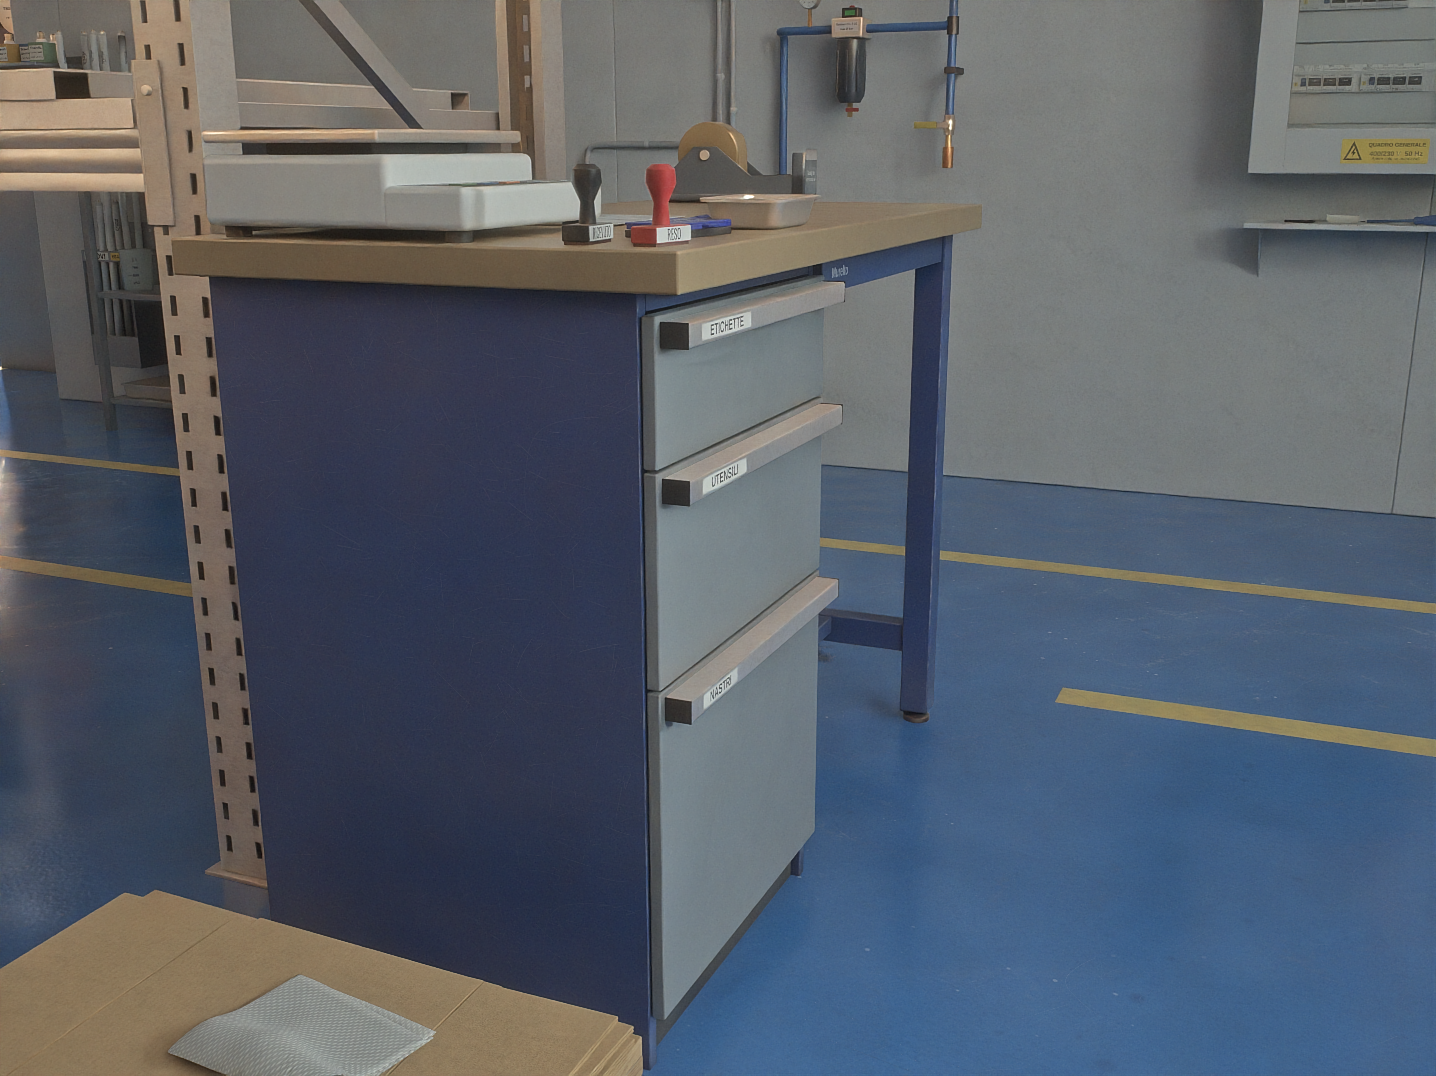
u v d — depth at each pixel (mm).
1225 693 2698
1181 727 2541
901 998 1735
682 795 1556
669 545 1456
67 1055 1302
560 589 1487
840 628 2580
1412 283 3836
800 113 4384
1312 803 2246
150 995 1394
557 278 1364
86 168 1814
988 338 4326
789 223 1666
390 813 1657
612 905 1562
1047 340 4258
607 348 1395
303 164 1464
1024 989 1753
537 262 1368
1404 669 2818
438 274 1415
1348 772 2356
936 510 2460
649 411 1397
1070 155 4102
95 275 5093
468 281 1404
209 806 2247
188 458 1892
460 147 1636
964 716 2593
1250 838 2133
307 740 1681
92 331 5562
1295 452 4060
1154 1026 1678
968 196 4245
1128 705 2640
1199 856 2079
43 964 1448
